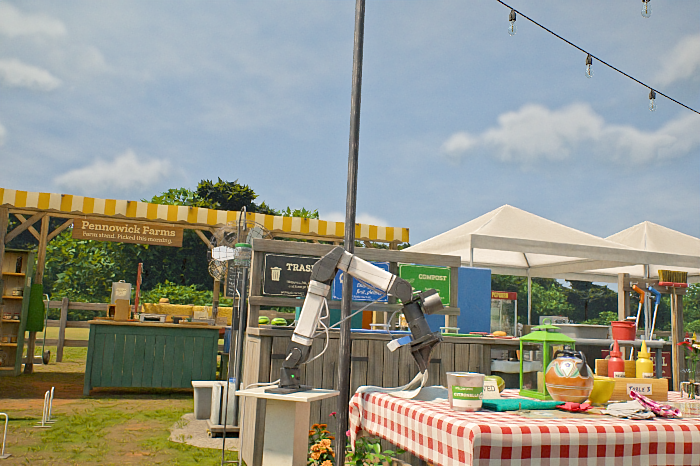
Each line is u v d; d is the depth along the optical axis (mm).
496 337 4365
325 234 7778
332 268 1868
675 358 5442
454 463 1366
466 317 5486
